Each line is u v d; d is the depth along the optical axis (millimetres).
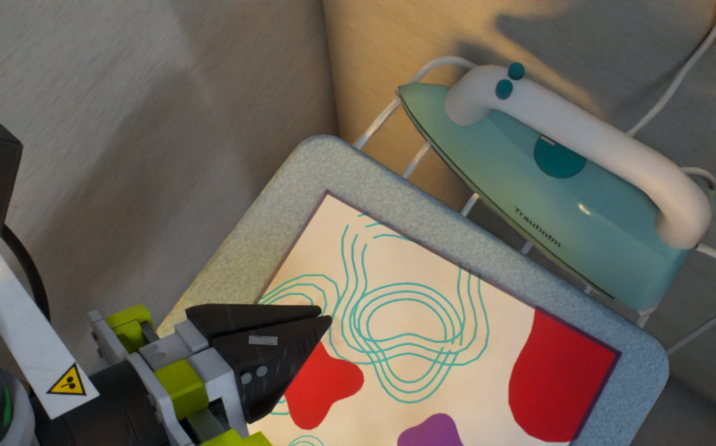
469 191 1485
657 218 744
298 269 804
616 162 700
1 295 393
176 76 999
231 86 1133
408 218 818
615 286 782
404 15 1126
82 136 903
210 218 1321
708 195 762
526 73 1066
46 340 408
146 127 1005
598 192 761
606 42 921
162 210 1163
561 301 793
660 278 747
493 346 781
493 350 780
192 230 1287
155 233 1184
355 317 791
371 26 1204
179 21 939
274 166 1431
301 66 1295
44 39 768
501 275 801
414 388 772
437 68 1191
